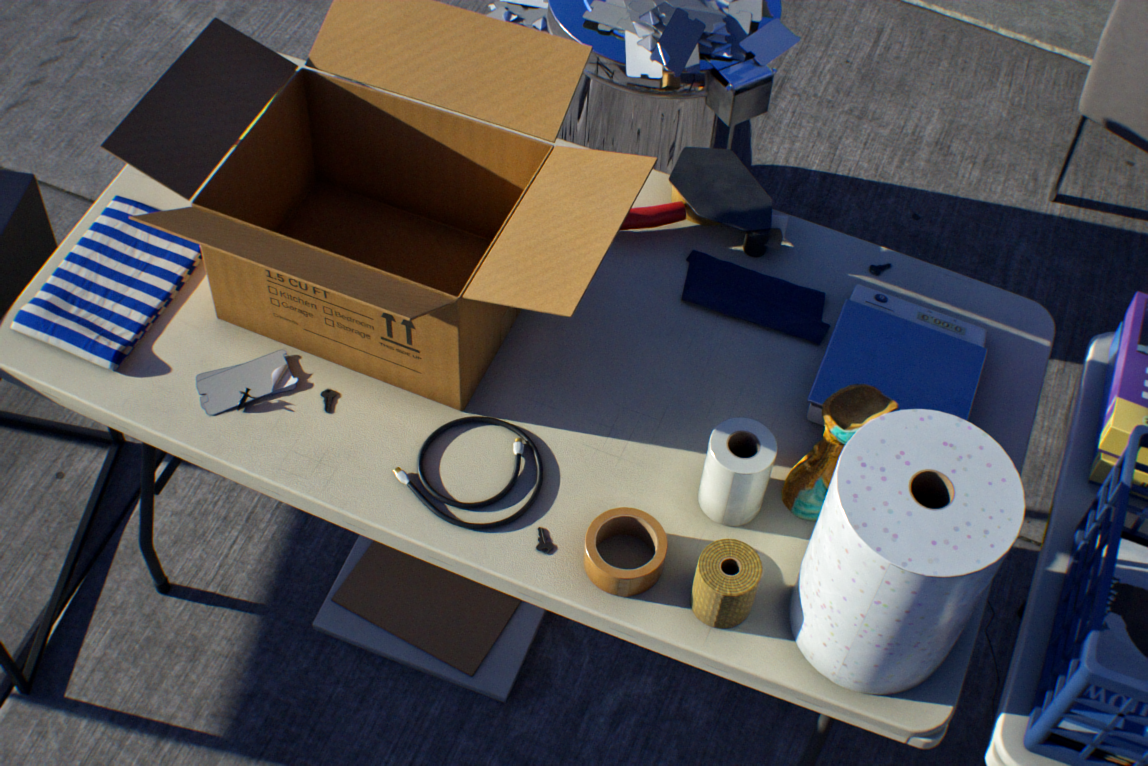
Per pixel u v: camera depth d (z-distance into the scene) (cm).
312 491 186.0
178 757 237.3
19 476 270.5
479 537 183.0
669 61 254.0
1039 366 203.9
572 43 195.2
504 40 196.8
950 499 154.6
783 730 246.0
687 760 242.0
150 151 185.0
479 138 197.2
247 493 271.2
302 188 215.3
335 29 201.3
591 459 191.0
